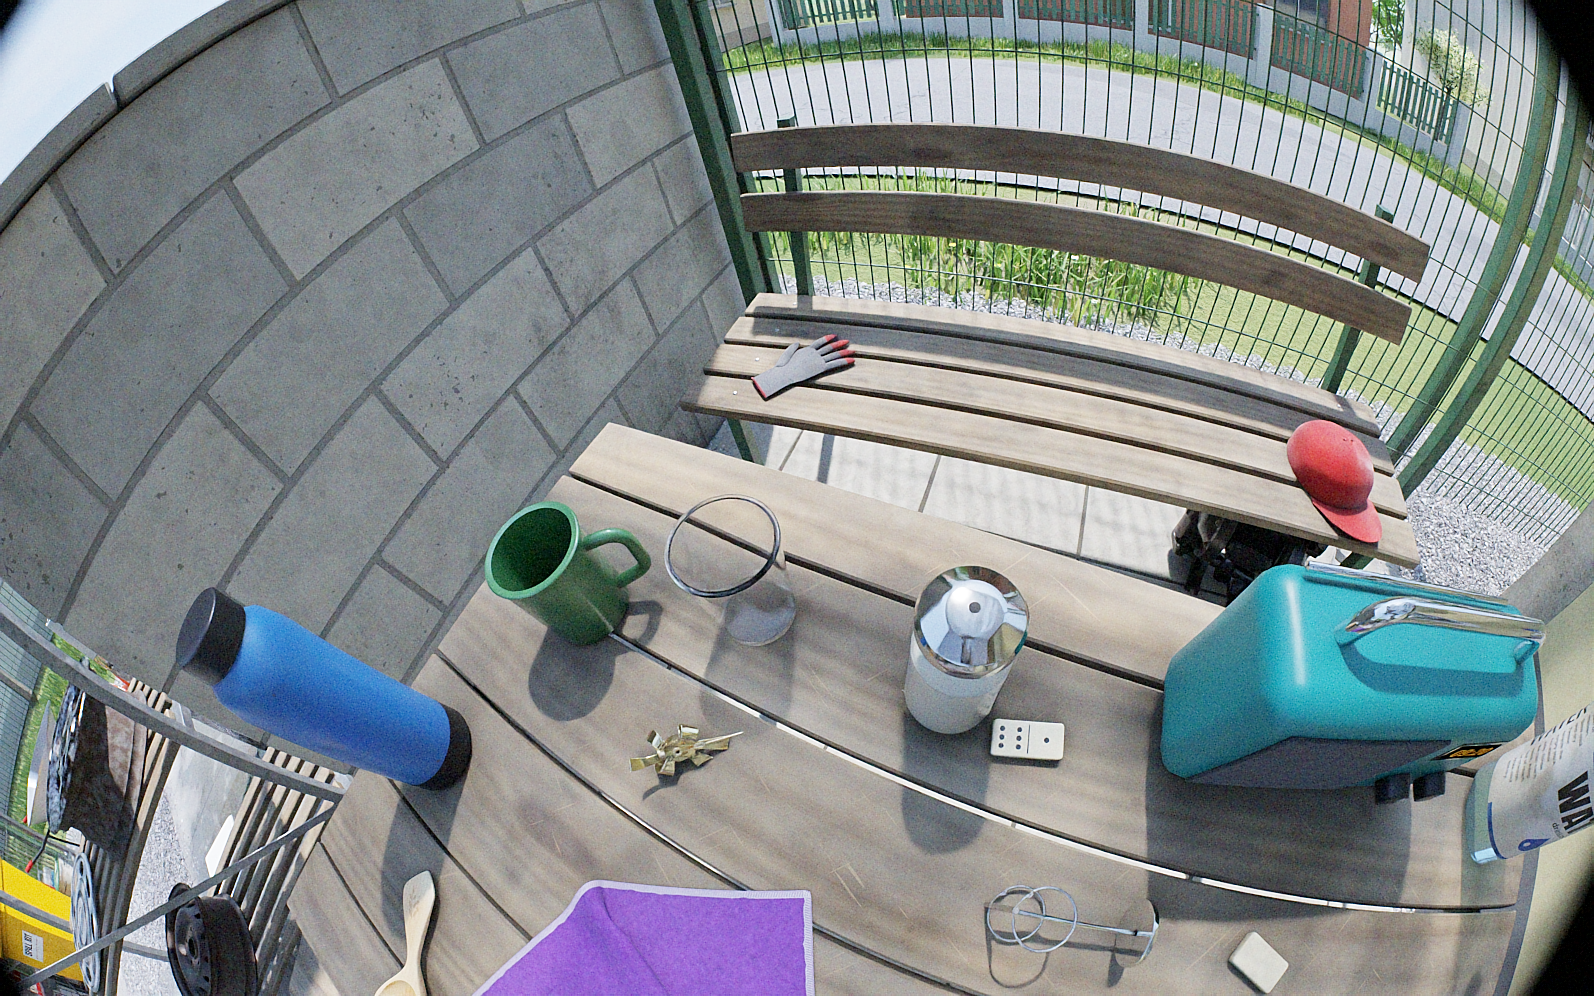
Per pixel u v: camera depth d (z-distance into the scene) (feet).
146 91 0.588
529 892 0.929
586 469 1.732
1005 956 0.698
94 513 0.926
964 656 0.691
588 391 3.589
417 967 0.777
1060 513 3.893
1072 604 1.105
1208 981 0.513
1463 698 0.294
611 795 1.058
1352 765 0.459
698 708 1.155
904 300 6.018
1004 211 2.785
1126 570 3.466
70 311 0.661
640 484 1.631
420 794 1.113
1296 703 0.448
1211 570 3.245
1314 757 0.473
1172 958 0.580
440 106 1.930
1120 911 0.683
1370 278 1.712
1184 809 0.763
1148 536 3.567
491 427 2.923
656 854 0.960
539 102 2.438
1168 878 0.688
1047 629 1.086
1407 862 0.410
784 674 1.171
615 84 2.871
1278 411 2.316
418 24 1.578
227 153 1.094
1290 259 1.984
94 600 0.926
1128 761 0.865
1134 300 5.077
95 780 1.004
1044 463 2.509
